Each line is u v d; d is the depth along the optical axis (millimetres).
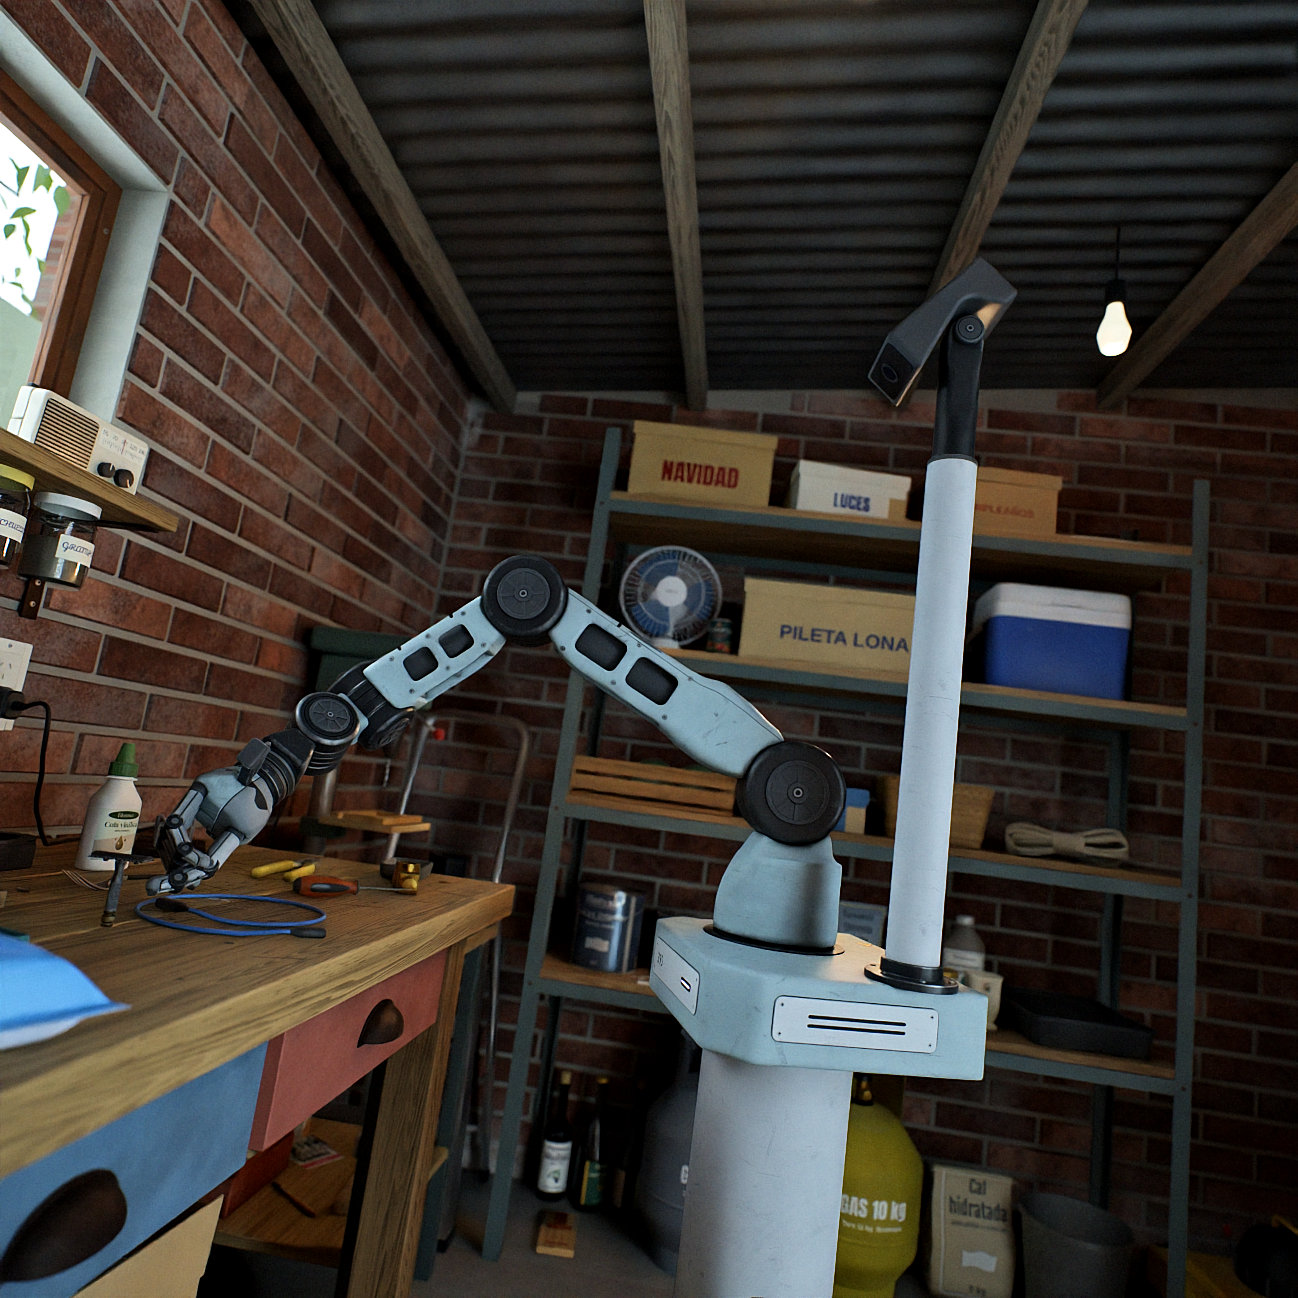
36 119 1148
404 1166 1199
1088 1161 2158
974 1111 2204
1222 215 1775
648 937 2356
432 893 1176
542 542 2574
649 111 1573
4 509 923
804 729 2410
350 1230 1377
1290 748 2289
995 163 1551
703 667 2062
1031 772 2337
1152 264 1942
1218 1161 2134
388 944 864
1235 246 1804
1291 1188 2117
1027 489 2136
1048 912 2272
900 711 2391
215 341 1450
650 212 1858
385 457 2141
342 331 1847
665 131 1506
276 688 1752
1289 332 2191
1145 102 1501
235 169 1439
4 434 872
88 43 1126
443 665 1007
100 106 1149
